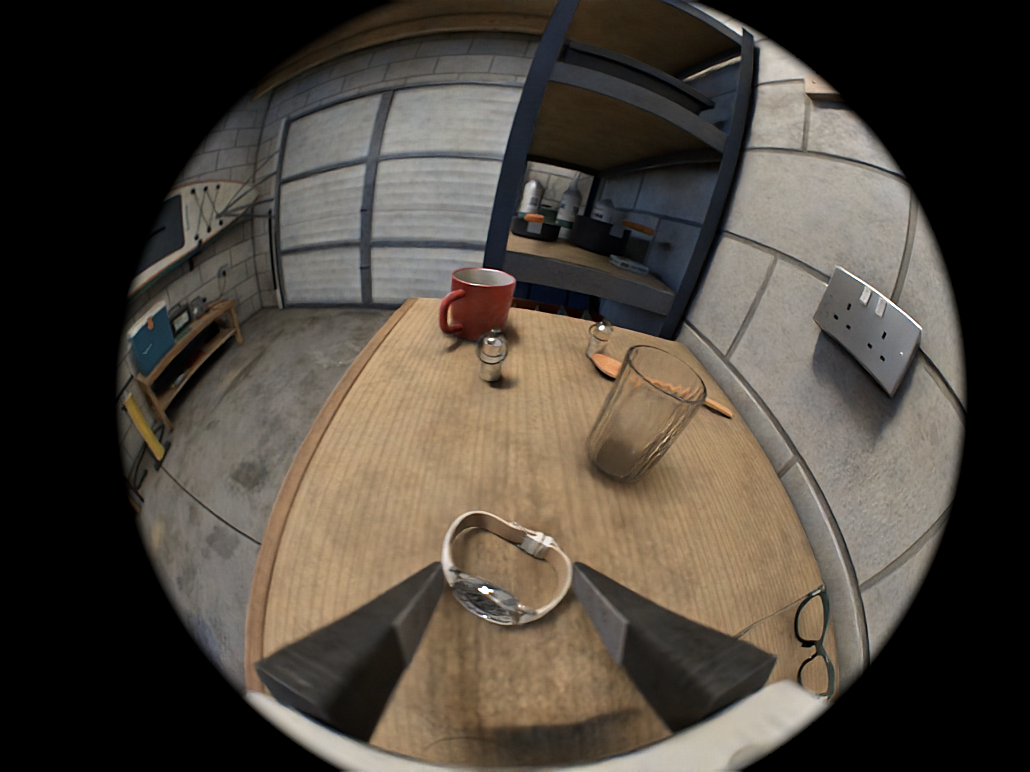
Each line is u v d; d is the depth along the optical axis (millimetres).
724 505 215
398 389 245
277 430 947
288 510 121
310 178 1122
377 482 168
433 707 61
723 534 188
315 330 1677
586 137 553
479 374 287
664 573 157
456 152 1333
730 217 356
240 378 1059
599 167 939
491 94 1018
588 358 369
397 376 259
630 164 704
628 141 488
